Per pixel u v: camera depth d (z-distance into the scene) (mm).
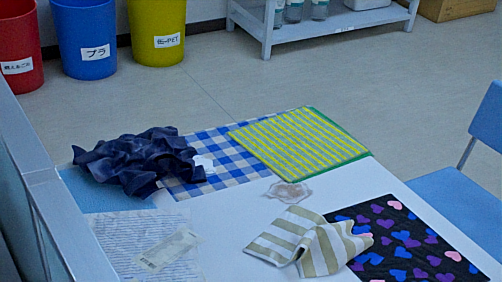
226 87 3060
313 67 3266
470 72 3317
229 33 3523
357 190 1457
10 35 2695
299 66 3266
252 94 3022
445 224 1380
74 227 645
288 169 1497
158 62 3154
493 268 1283
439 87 3173
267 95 3022
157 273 1221
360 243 1261
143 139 1497
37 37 2822
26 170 713
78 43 2892
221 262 1255
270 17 3136
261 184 1455
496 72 3332
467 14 3866
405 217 1390
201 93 3003
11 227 1108
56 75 3061
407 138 2799
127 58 3233
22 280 1274
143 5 2942
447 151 2737
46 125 2726
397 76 3239
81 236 635
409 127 2870
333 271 1242
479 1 3846
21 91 2898
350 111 2950
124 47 3325
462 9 3814
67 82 3015
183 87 3038
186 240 1296
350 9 3598
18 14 2897
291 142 1585
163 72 3141
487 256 1309
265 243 1296
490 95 1810
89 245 626
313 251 1259
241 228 1335
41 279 913
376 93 3093
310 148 1569
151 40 3066
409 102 3043
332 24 3427
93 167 1402
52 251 701
